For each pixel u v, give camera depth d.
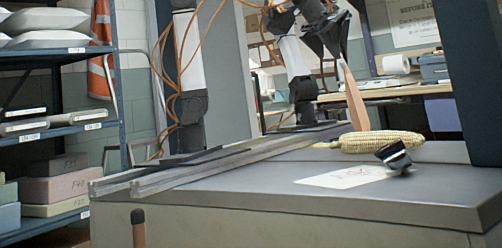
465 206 0.648
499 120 0.854
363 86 2.597
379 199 0.720
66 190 2.304
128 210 1.093
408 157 0.851
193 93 1.173
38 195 2.295
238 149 1.186
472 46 0.884
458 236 0.651
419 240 0.681
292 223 0.812
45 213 2.233
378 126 3.176
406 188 0.765
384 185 0.799
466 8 0.894
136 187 0.955
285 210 0.822
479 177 0.797
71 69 3.038
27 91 2.820
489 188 0.724
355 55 3.300
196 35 1.210
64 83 2.986
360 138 1.139
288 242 0.816
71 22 2.572
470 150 0.881
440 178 0.812
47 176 2.353
